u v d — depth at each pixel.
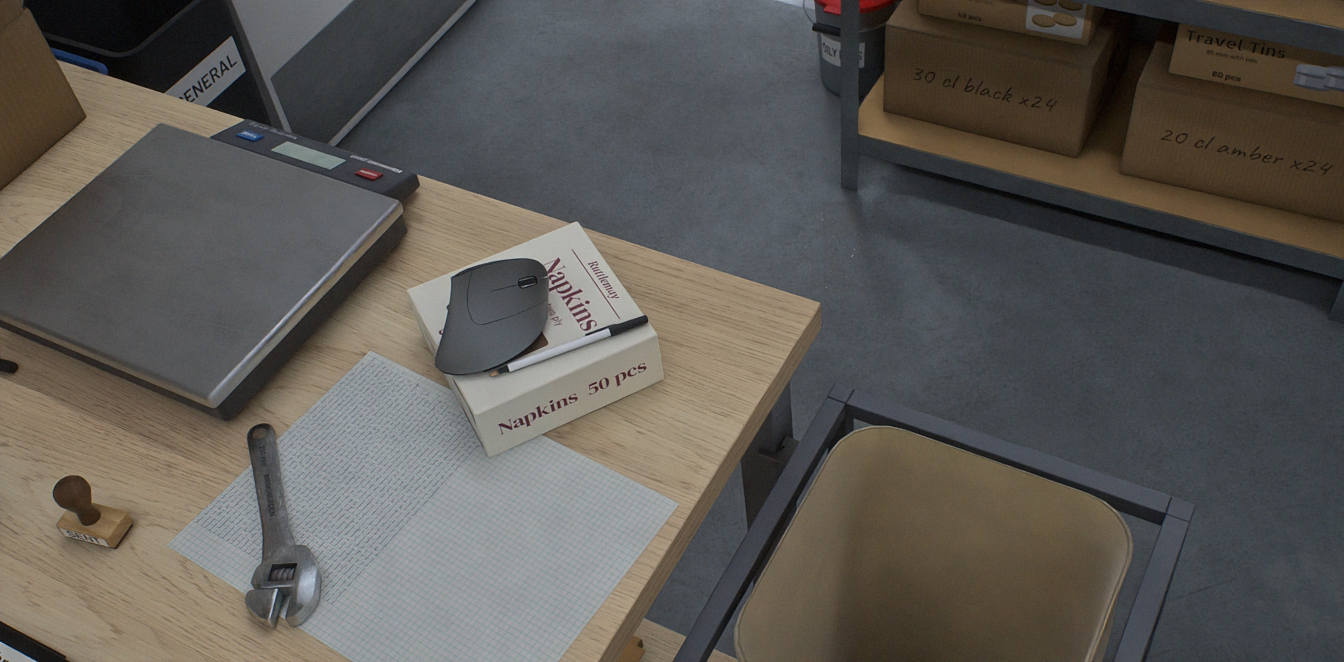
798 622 1.262
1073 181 2.394
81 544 1.107
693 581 2.074
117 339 1.175
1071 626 1.289
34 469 1.164
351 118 2.868
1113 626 1.968
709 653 1.119
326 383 1.201
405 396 1.183
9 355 1.258
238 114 2.421
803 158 2.711
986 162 2.448
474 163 2.787
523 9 3.141
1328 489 2.093
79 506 1.070
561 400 1.123
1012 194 2.588
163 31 2.200
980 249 2.498
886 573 1.390
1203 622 1.961
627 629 1.029
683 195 2.668
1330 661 1.906
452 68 3.012
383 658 1.012
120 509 1.103
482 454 1.132
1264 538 2.045
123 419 1.194
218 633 1.040
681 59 2.965
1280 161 2.236
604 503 1.088
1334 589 1.979
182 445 1.168
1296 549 2.028
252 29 2.539
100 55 2.174
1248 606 1.972
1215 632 1.949
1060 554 1.234
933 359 2.330
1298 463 2.129
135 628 1.049
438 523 1.089
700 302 1.229
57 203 1.398
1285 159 2.229
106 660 1.033
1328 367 2.249
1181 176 2.342
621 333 1.130
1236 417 2.197
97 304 1.207
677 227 2.608
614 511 1.082
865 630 1.466
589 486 1.100
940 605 1.391
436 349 1.153
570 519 1.080
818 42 2.792
